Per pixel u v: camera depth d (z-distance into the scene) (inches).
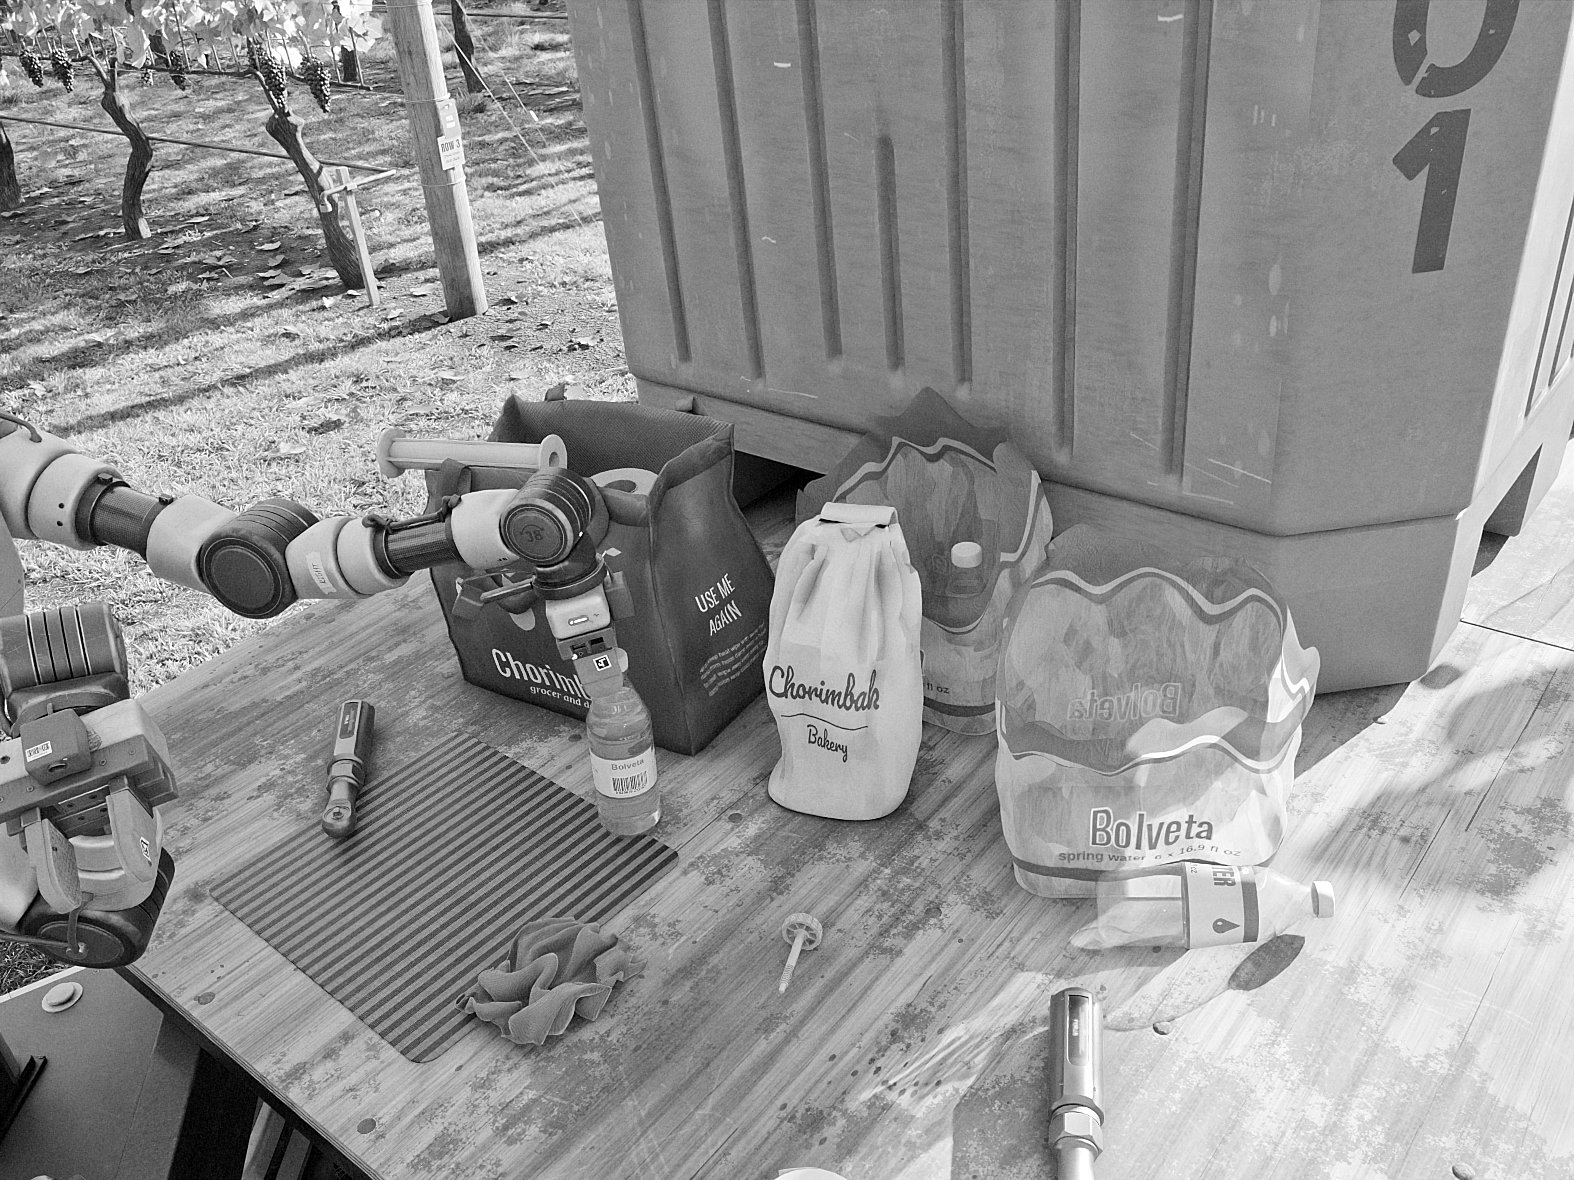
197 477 144.59
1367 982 45.14
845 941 48.76
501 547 48.00
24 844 33.58
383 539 49.76
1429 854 49.94
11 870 42.27
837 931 49.21
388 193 244.11
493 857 54.20
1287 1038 43.50
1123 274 52.05
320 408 159.26
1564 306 57.28
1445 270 48.00
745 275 65.07
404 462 60.64
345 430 152.77
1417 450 51.71
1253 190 47.37
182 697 66.37
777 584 51.79
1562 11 43.79
